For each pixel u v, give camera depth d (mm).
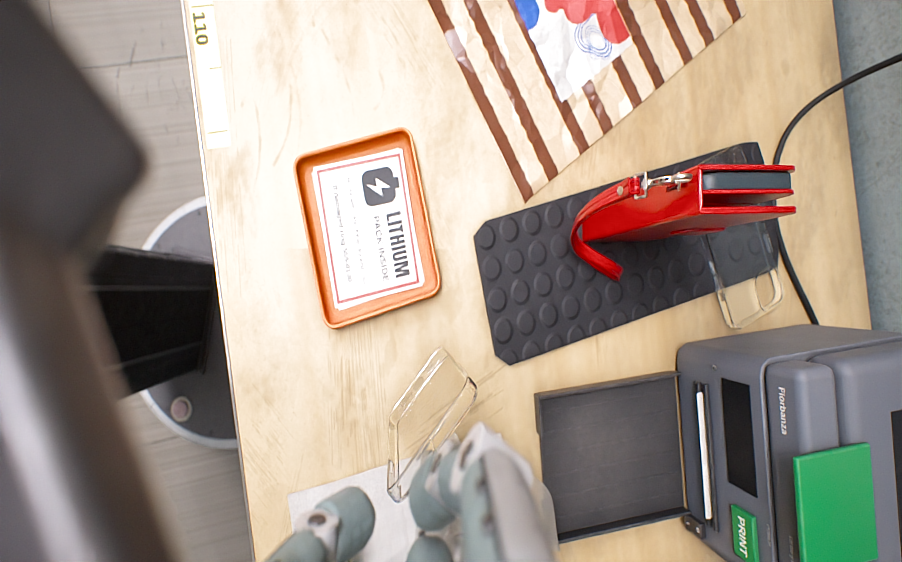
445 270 395
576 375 413
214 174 366
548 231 406
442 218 395
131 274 654
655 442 420
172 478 1164
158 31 1174
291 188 376
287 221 375
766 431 324
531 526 64
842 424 299
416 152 393
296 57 378
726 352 366
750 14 447
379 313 370
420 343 391
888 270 450
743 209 258
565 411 407
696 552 430
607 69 421
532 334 402
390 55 390
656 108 430
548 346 404
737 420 348
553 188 412
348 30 385
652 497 418
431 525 123
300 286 376
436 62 396
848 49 461
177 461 1166
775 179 264
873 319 470
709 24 438
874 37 436
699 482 400
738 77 444
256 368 369
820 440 293
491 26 404
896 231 438
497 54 404
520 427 404
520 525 63
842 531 287
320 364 377
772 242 442
